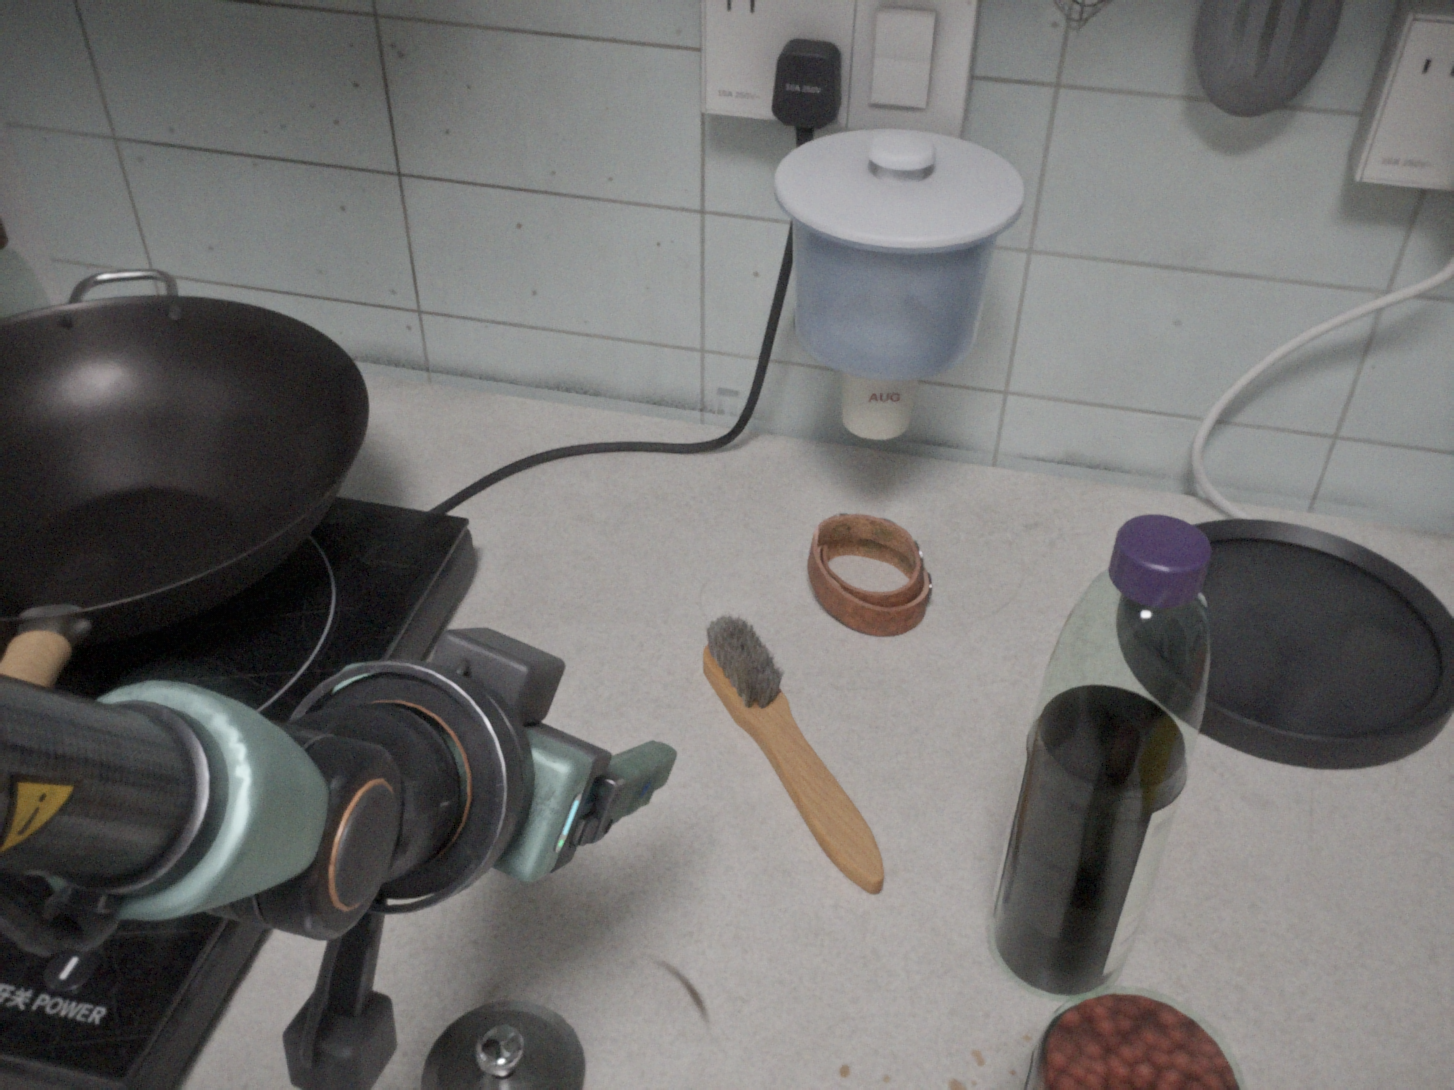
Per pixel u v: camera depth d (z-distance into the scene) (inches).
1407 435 33.98
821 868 26.81
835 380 36.71
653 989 24.78
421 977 24.91
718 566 33.49
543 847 16.53
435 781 14.51
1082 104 30.85
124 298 32.72
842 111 30.83
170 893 10.74
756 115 31.35
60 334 32.46
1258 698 29.53
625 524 34.66
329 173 36.36
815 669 30.89
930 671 30.89
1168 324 33.60
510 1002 24.28
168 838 10.39
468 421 37.93
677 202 34.57
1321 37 27.61
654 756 20.69
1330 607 31.74
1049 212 32.55
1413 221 30.81
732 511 35.11
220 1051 23.80
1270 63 27.88
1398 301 30.27
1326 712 29.26
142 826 10.01
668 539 34.24
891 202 27.29
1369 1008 24.73
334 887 12.45
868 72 30.17
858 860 26.38
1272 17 28.91
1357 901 26.44
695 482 36.00
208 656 28.43
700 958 25.27
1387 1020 24.56
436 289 37.84
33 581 29.92
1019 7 29.90
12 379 32.06
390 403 38.52
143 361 32.98
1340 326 32.66
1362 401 33.70
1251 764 28.97
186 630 29.00
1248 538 33.60
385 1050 16.41
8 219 39.93
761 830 27.48
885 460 36.83
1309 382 33.70
